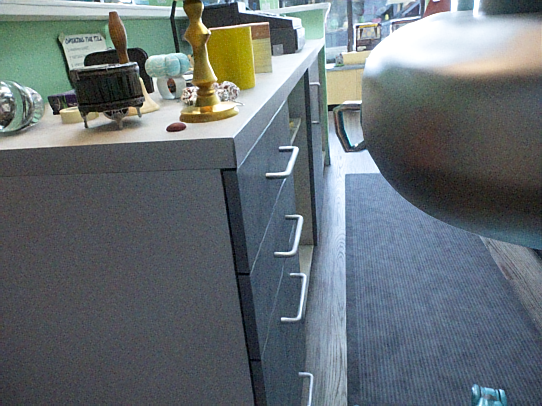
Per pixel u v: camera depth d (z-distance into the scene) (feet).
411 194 0.735
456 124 0.587
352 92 15.363
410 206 7.461
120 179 1.705
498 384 3.816
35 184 1.798
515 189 0.566
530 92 0.519
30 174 1.783
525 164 0.546
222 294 1.841
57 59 3.357
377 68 0.751
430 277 5.437
